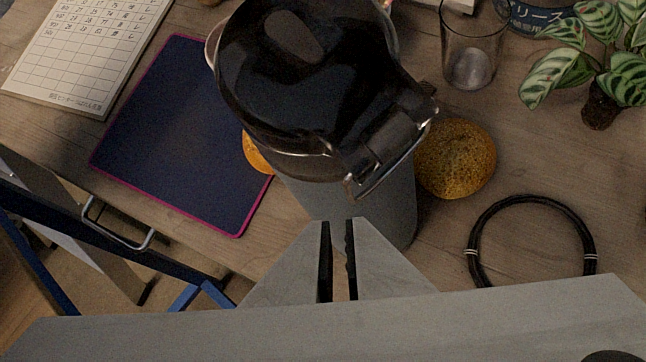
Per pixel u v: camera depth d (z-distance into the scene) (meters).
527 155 0.408
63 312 0.421
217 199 0.448
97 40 0.571
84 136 0.520
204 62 0.517
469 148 0.384
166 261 1.005
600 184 0.385
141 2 0.580
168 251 1.391
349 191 0.193
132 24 0.567
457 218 0.400
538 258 0.374
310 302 0.092
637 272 0.352
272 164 0.219
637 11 0.304
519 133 0.417
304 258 0.111
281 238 0.425
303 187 0.229
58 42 0.587
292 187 0.240
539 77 0.315
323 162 0.197
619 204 0.375
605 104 0.362
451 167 0.382
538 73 0.315
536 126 0.416
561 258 0.370
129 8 0.581
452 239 0.394
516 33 0.453
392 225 0.308
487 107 0.433
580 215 0.379
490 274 0.377
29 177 0.891
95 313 1.363
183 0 0.570
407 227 0.344
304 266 0.107
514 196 0.388
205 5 0.558
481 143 0.387
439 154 0.387
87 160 0.506
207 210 0.446
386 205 0.269
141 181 0.474
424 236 0.400
